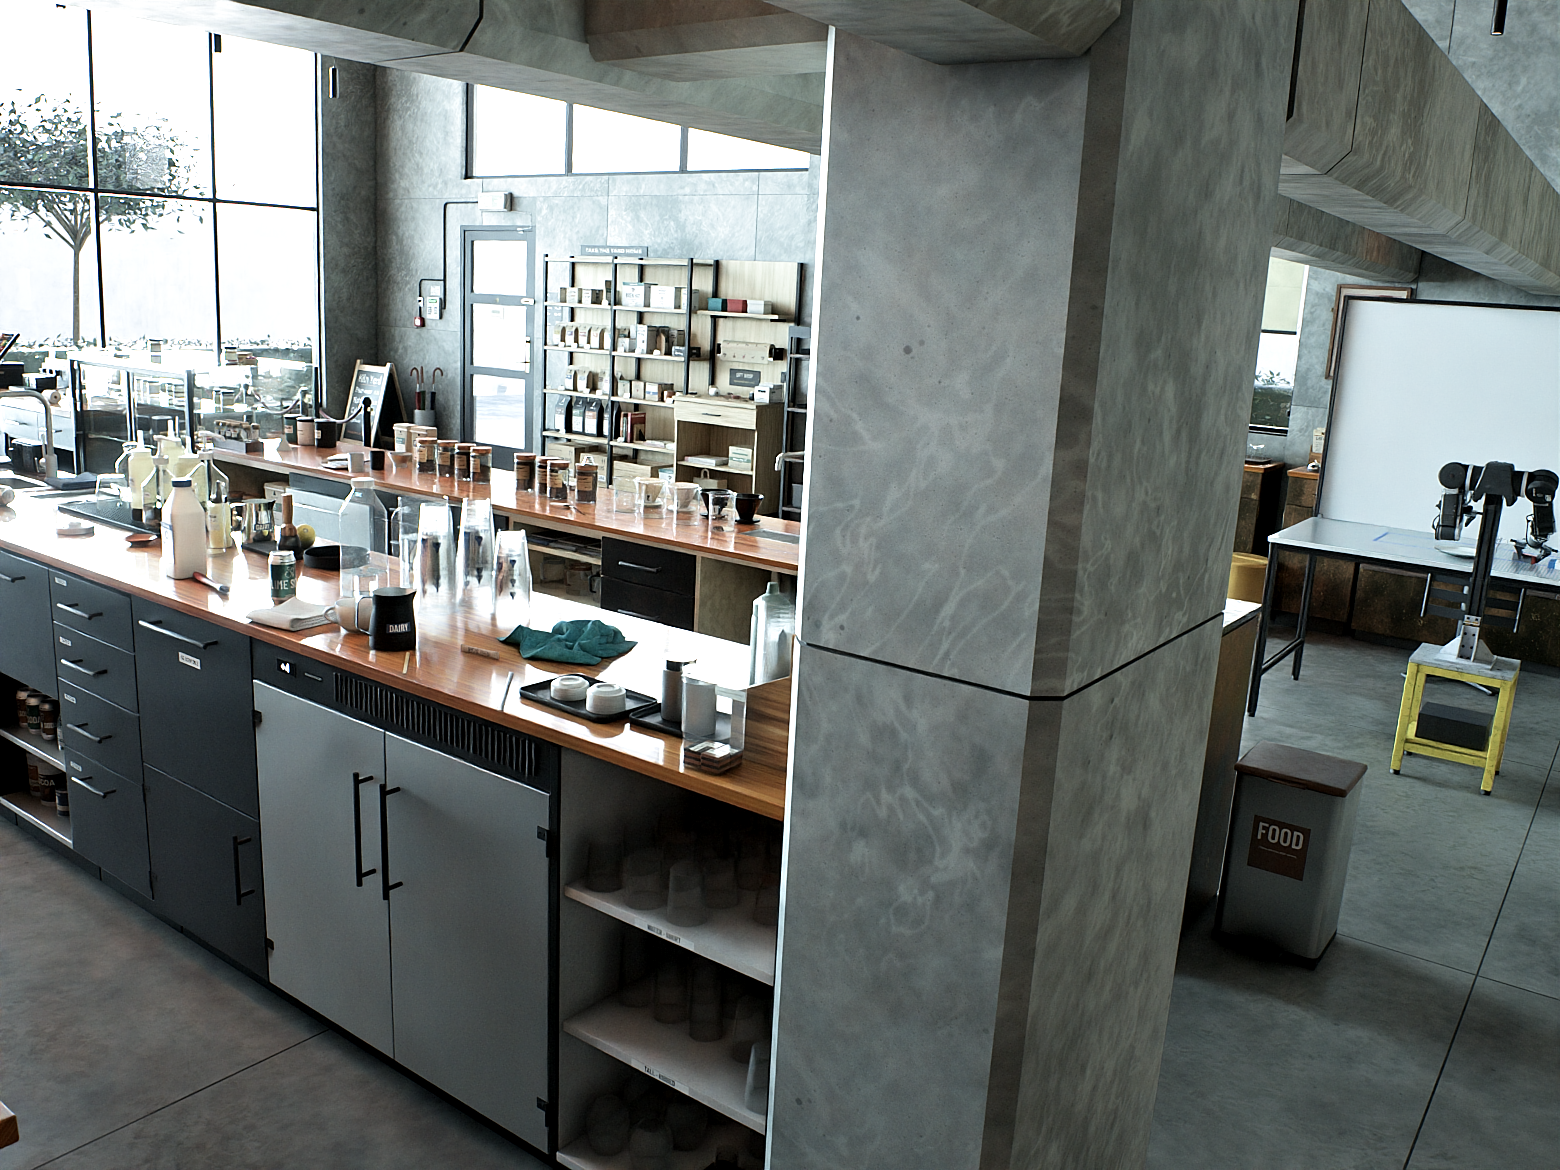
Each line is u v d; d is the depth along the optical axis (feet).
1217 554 6.194
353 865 8.426
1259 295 6.041
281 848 8.948
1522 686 20.432
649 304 32.612
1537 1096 9.233
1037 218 4.528
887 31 4.112
